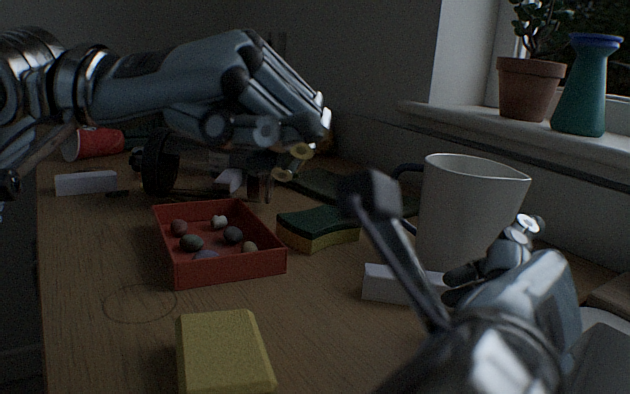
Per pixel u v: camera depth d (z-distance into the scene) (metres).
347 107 0.971
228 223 0.553
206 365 0.264
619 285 0.447
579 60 0.554
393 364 0.323
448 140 0.711
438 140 0.724
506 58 0.640
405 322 0.379
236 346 0.285
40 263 0.417
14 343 1.342
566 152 0.538
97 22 1.194
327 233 0.508
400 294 0.402
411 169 0.494
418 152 0.766
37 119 0.295
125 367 0.294
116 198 0.614
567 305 0.242
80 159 0.799
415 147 0.770
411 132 0.774
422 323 0.181
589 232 0.525
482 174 0.494
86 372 0.284
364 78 0.910
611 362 0.389
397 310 0.396
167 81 0.259
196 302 0.383
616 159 0.484
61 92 0.279
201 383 0.248
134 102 0.270
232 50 0.258
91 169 0.742
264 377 0.259
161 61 0.271
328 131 0.289
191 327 0.300
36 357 1.385
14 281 1.287
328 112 0.295
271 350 0.329
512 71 0.637
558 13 0.640
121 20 1.228
